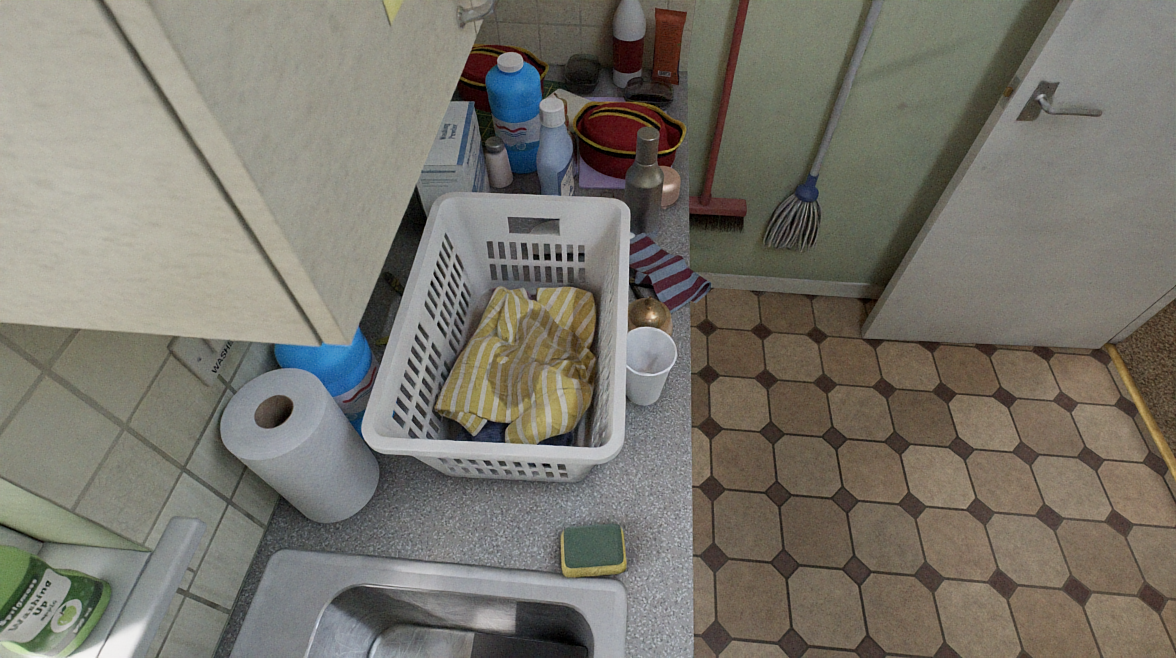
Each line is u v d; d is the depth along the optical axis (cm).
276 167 30.3
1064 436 193.4
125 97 25.1
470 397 89.7
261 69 28.5
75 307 38.6
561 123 110.0
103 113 25.9
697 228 208.0
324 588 81.9
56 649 57.5
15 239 33.5
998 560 169.9
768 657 155.0
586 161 136.2
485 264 109.4
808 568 168.3
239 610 80.4
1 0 22.1
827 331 218.5
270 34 29.0
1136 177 153.7
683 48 156.9
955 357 211.8
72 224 32.0
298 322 37.7
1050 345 213.1
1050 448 190.8
